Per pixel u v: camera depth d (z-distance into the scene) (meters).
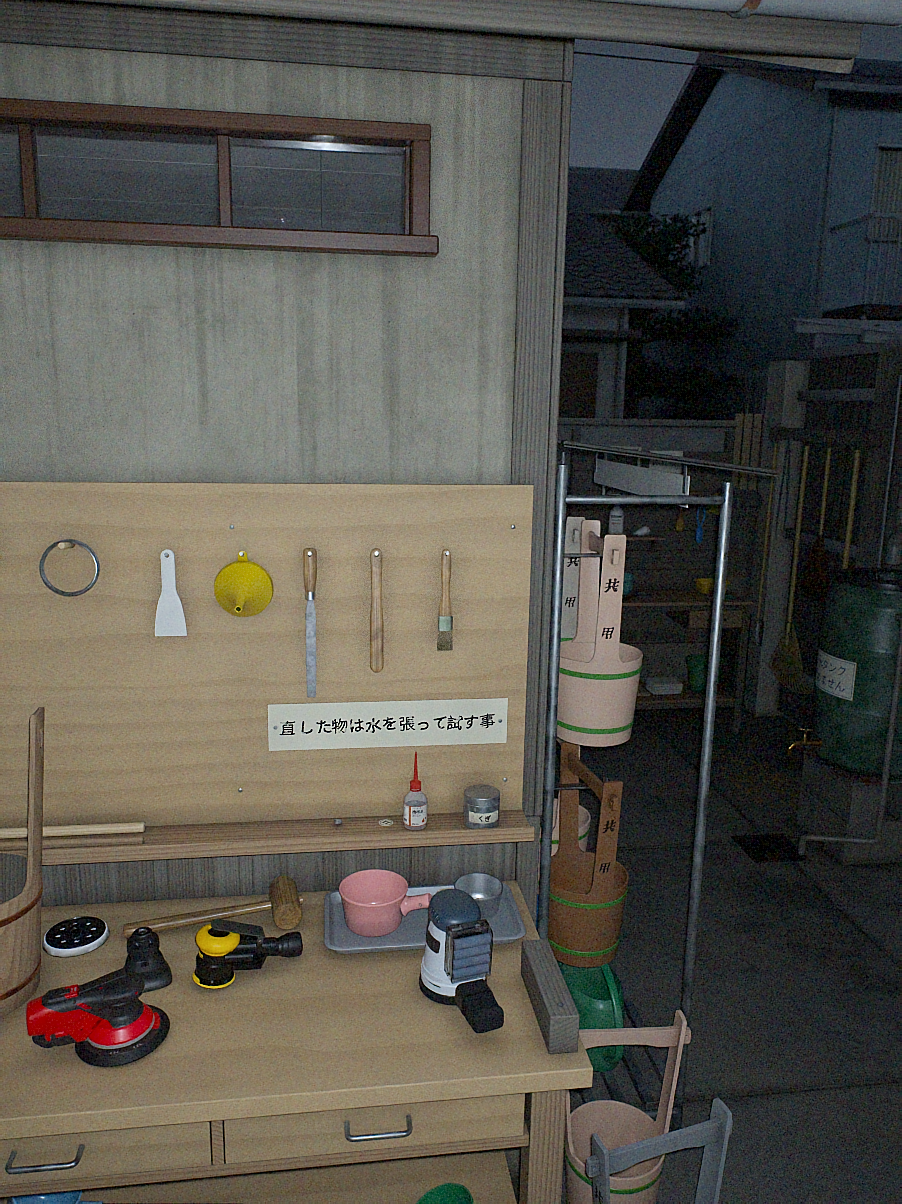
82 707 1.782
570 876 2.466
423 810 1.847
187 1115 1.363
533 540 1.870
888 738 3.563
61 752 1.795
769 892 3.526
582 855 2.461
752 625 5.603
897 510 3.977
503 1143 1.505
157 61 1.606
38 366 1.681
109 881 1.902
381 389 1.775
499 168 1.722
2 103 1.575
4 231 1.595
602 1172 1.642
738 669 5.180
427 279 1.745
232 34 1.604
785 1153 2.280
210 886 1.936
